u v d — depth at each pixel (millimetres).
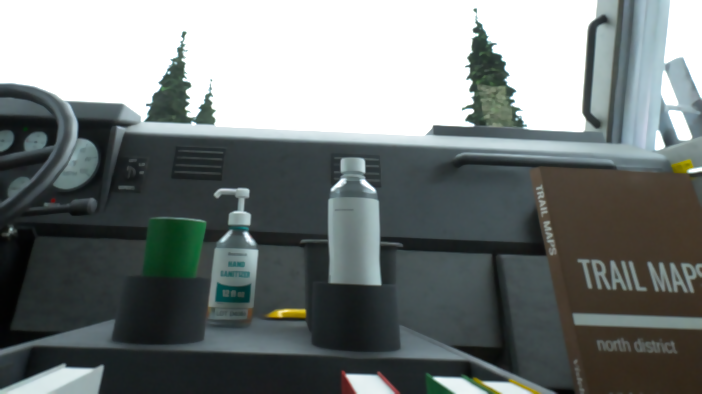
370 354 451
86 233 901
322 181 958
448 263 910
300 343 501
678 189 622
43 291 858
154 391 418
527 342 833
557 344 833
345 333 471
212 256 897
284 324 684
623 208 605
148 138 987
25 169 936
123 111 985
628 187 619
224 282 642
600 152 1026
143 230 901
